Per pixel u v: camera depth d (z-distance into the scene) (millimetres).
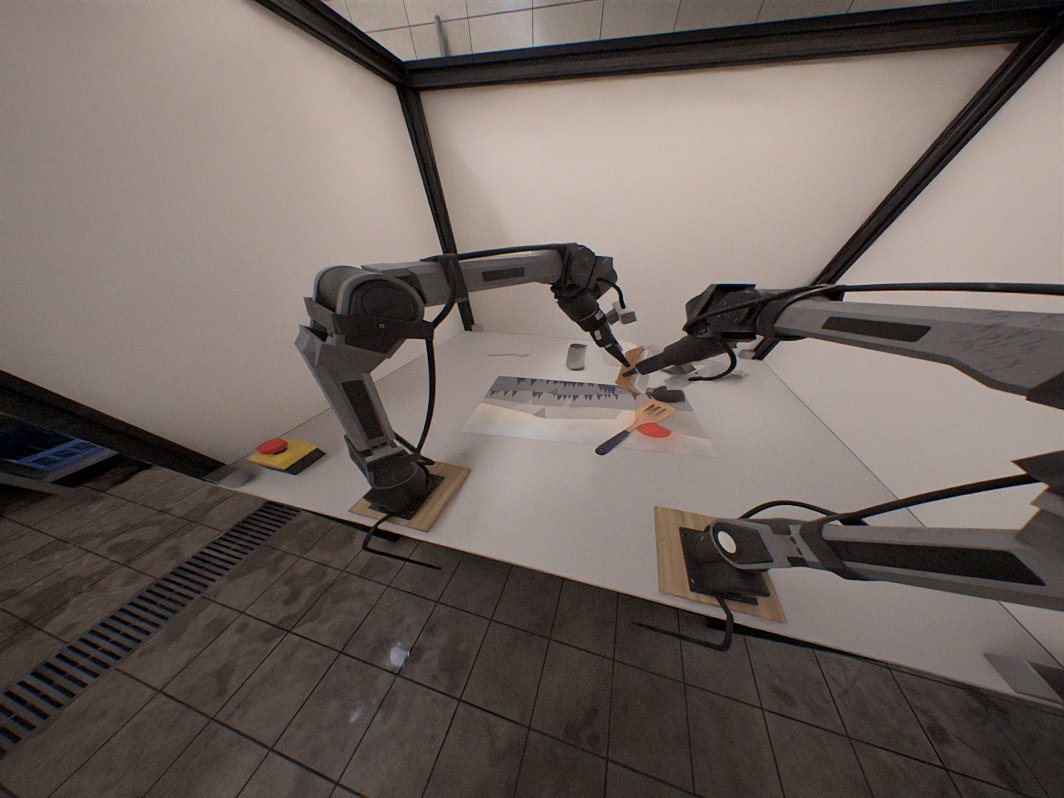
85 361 328
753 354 942
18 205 271
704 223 703
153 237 352
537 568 352
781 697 686
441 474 468
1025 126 422
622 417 641
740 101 534
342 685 688
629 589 333
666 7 803
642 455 535
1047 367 110
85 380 331
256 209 439
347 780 571
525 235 826
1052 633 291
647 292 882
